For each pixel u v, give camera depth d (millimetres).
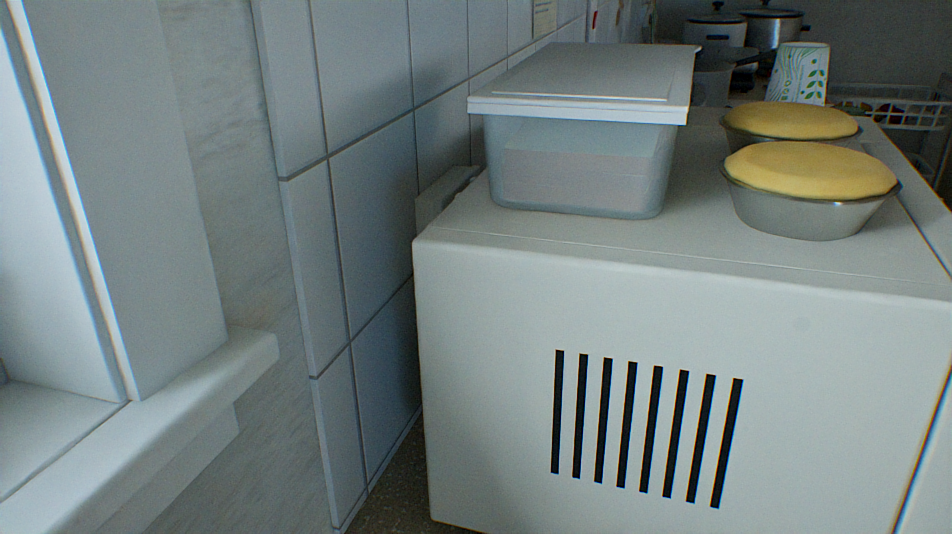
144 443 297
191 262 338
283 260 439
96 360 312
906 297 362
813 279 382
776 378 403
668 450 450
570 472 486
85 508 267
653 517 479
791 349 392
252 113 390
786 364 397
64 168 273
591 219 471
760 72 2398
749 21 2603
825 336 382
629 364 431
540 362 453
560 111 436
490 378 472
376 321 572
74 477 278
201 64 345
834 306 373
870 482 413
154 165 308
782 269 395
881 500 416
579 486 489
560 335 438
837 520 432
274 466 459
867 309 368
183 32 331
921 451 403
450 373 482
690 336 409
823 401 400
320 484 526
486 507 528
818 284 377
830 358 387
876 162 436
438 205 612
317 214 459
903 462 400
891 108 2524
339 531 554
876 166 428
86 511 267
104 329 307
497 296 441
